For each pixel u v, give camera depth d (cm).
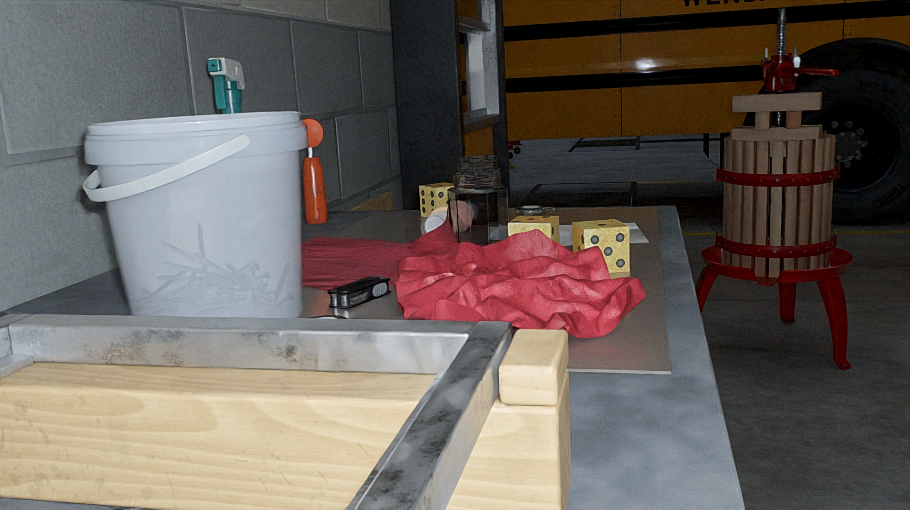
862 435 238.6
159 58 120.6
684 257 97.4
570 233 113.7
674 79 539.3
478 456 39.4
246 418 41.8
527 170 957.5
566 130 564.2
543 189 790.9
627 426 51.9
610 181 821.8
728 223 306.3
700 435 50.1
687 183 777.8
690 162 948.5
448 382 35.3
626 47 543.5
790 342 321.1
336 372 44.2
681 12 531.1
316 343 44.0
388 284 90.1
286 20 163.5
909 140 519.1
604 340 67.7
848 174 554.2
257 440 42.0
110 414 43.7
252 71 149.0
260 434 41.9
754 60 527.2
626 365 61.7
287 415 41.3
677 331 70.1
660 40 537.8
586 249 80.9
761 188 291.1
